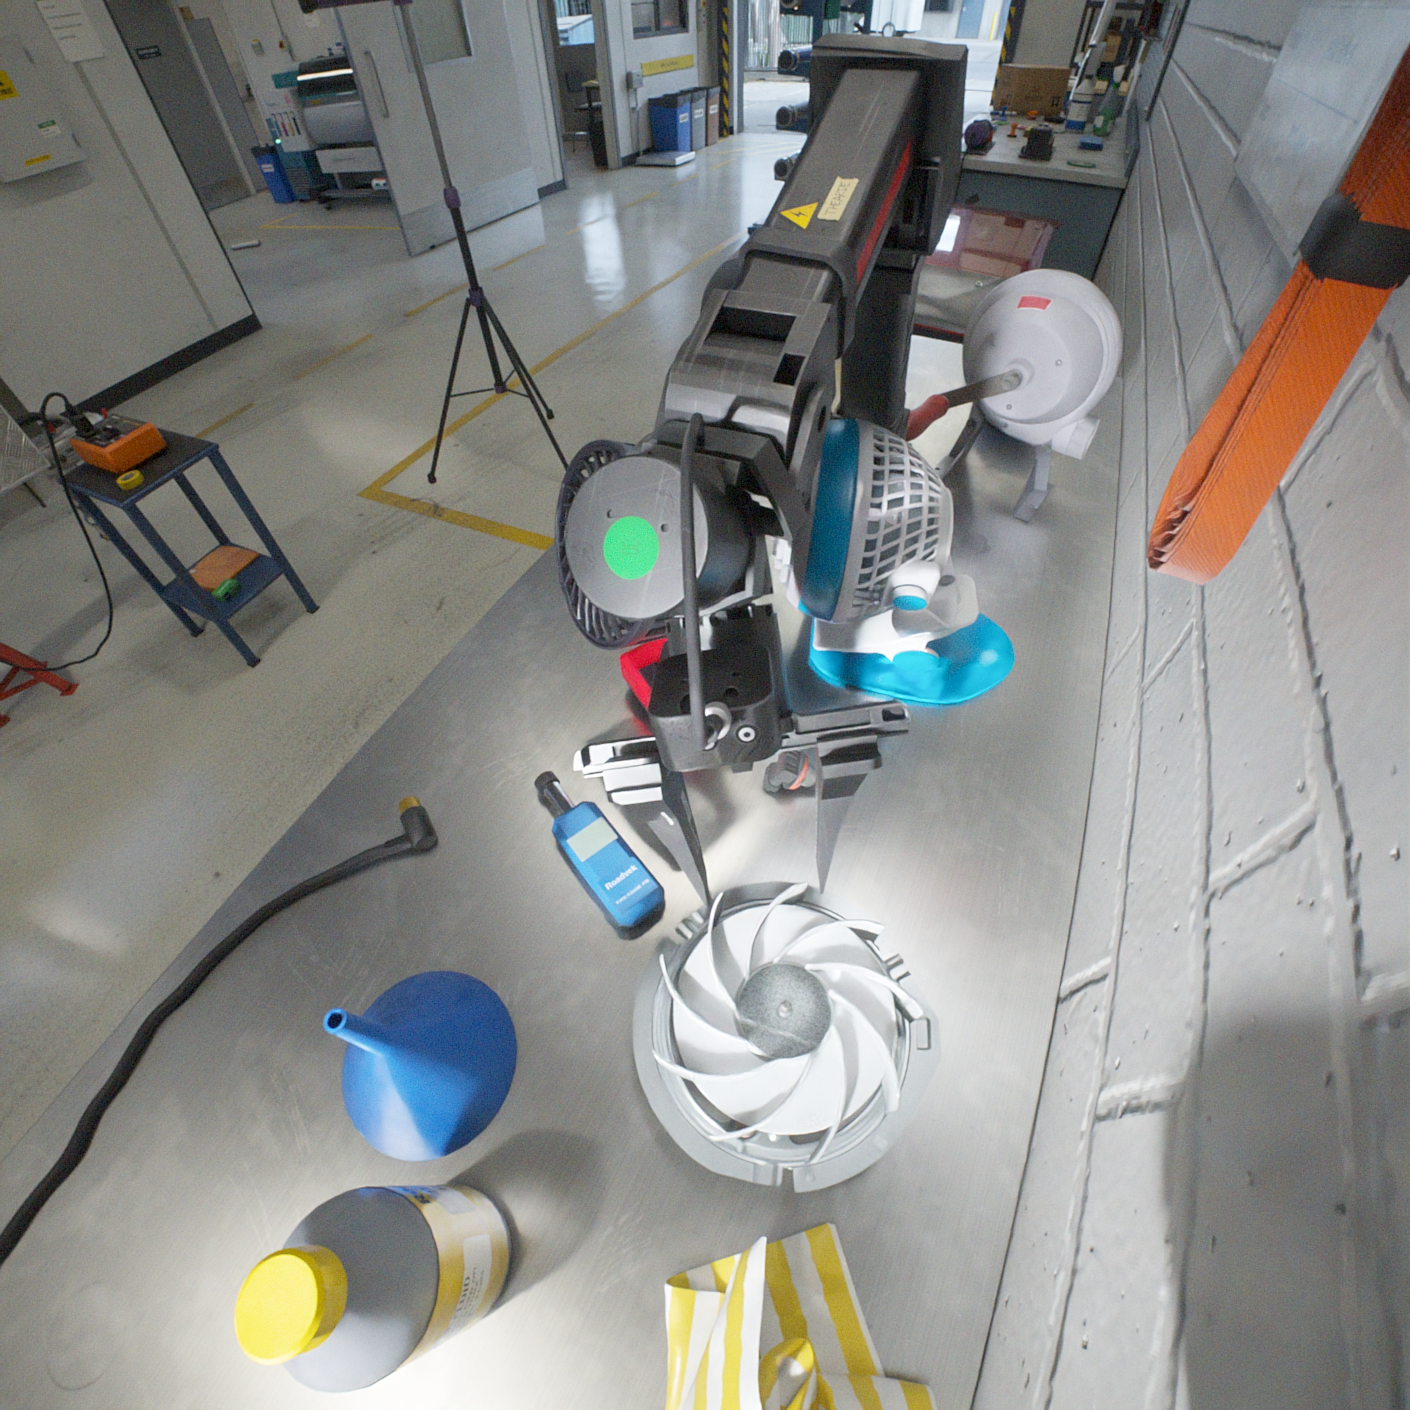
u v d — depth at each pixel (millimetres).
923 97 307
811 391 272
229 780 1618
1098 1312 229
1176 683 405
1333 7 417
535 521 2260
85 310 2972
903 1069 343
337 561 2185
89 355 3063
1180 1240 204
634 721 562
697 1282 317
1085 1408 210
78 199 2764
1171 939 298
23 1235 328
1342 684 232
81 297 2934
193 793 1596
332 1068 392
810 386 275
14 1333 298
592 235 4645
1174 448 576
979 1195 337
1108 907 389
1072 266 2232
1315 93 413
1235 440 263
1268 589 317
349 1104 366
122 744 1711
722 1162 317
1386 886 178
